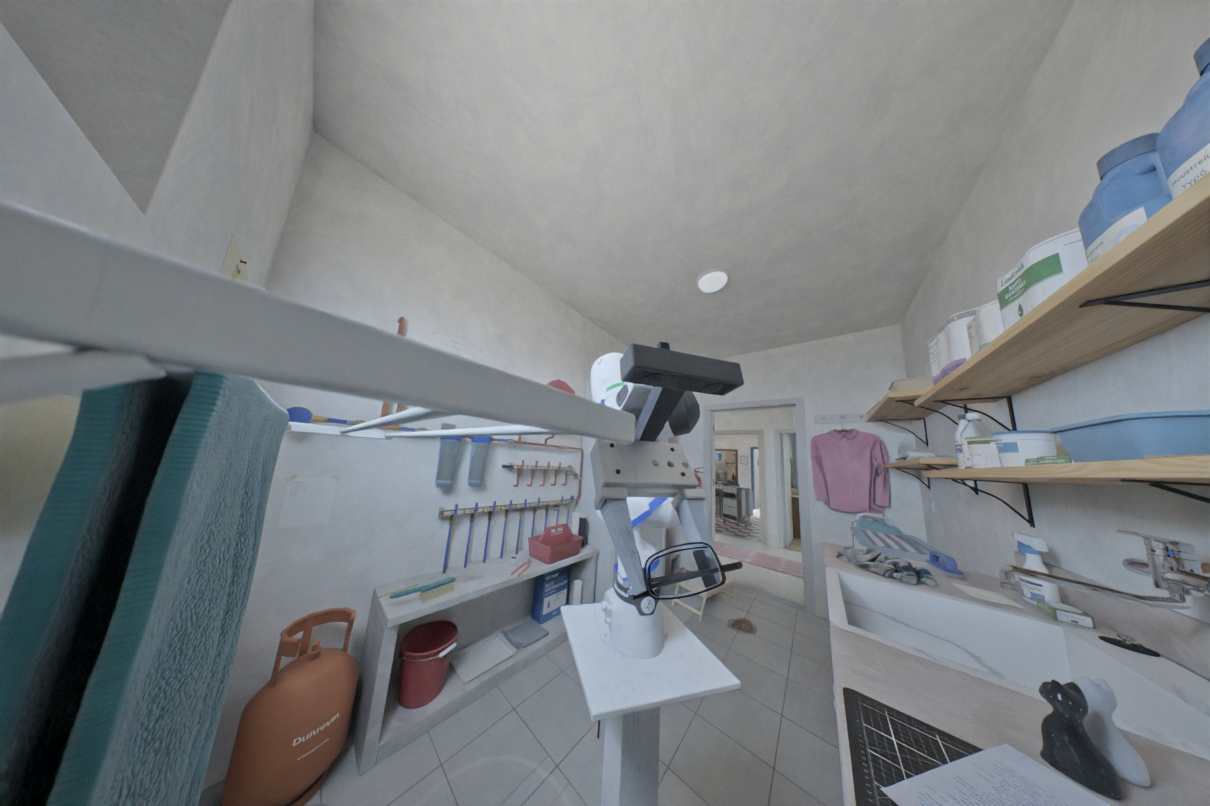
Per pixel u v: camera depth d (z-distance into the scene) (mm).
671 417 427
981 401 1148
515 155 1209
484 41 880
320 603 1122
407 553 1365
